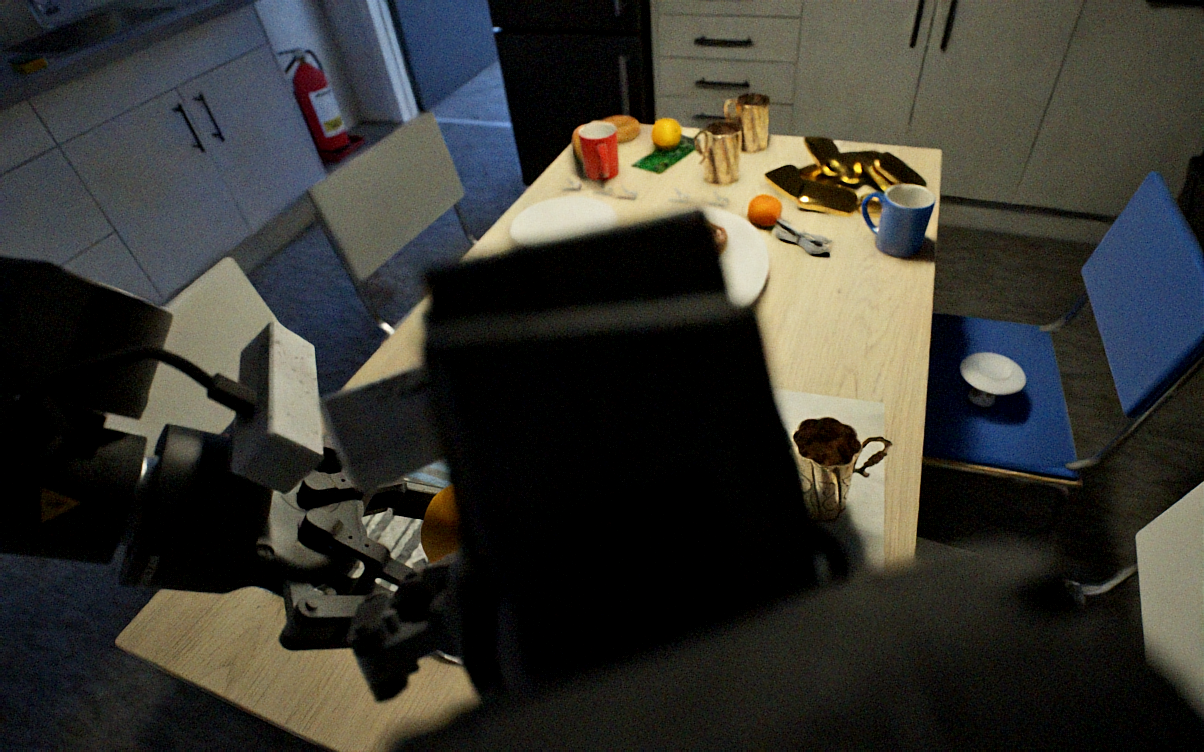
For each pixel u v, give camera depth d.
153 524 0.261
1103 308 1.117
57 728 1.347
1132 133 1.991
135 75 1.988
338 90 3.487
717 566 0.107
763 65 2.251
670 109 2.480
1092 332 1.989
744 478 0.101
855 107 2.240
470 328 0.087
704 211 0.102
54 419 0.239
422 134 1.489
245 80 2.350
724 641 0.064
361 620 0.234
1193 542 0.713
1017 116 2.078
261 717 0.627
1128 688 0.053
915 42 2.038
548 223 1.235
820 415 0.846
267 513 0.291
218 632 0.688
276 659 0.662
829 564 0.134
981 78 2.041
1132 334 1.009
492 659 0.177
